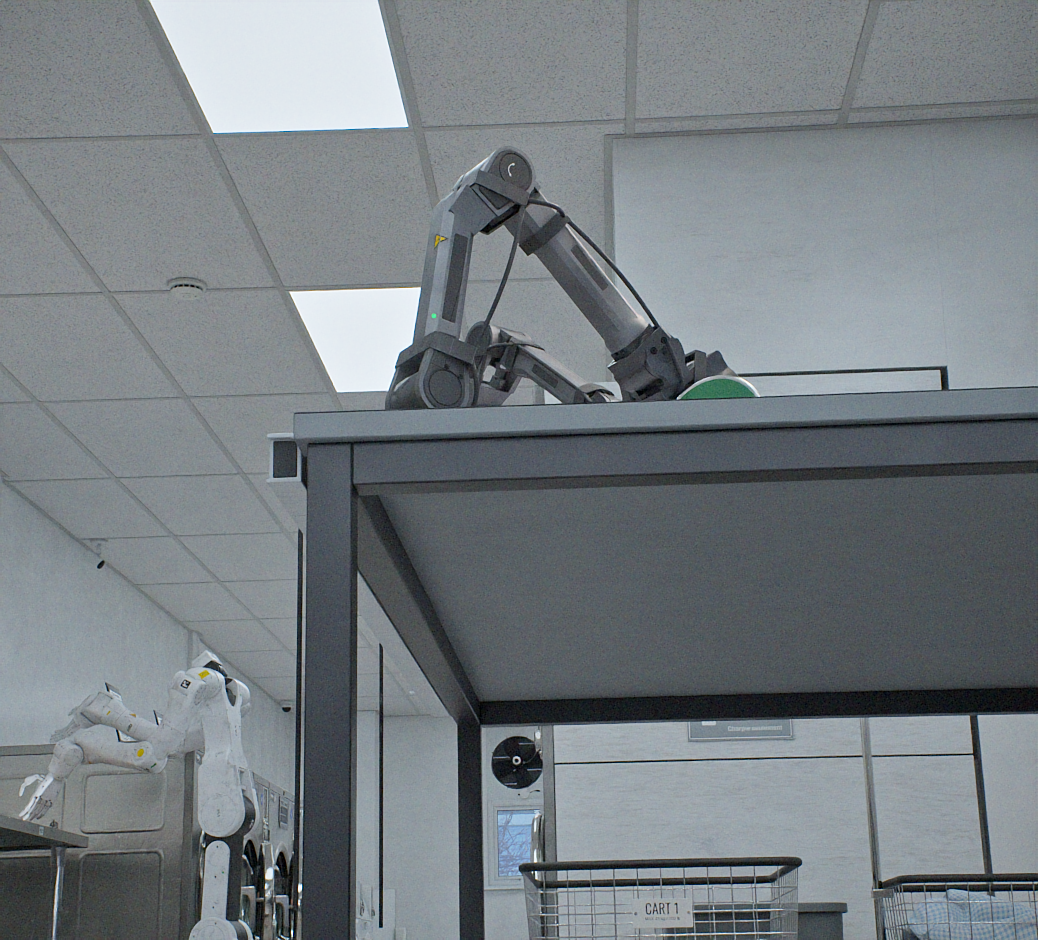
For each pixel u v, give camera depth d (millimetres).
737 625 2487
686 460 1580
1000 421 1579
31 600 9376
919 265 5337
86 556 10141
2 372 7413
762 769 4997
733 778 4994
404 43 4900
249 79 5067
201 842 7211
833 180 5411
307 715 1537
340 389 7701
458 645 2585
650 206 5412
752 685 3008
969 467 1581
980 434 1577
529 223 2172
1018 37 4977
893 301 5313
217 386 7640
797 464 1576
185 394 7727
